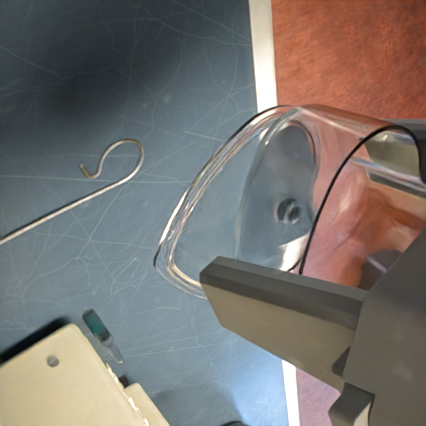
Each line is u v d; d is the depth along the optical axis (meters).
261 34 0.347
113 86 0.303
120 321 0.421
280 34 1.440
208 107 0.357
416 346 0.105
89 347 0.361
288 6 1.396
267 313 0.146
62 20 0.259
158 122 0.339
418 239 0.120
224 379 0.565
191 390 0.539
